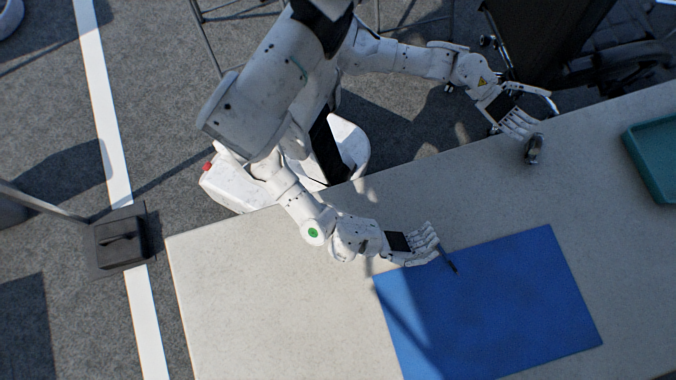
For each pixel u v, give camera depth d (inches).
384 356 41.50
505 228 45.44
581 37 49.47
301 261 44.10
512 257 44.38
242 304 42.75
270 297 42.99
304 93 35.90
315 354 41.46
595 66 52.75
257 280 43.47
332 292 43.22
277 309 42.66
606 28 61.44
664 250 44.98
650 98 50.33
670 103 50.17
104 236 70.66
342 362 41.28
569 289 43.49
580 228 45.56
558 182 47.06
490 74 42.14
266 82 26.61
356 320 42.45
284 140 43.17
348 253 39.27
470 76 42.11
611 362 41.63
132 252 69.94
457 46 42.18
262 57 26.38
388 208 45.91
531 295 43.26
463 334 42.06
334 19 24.58
